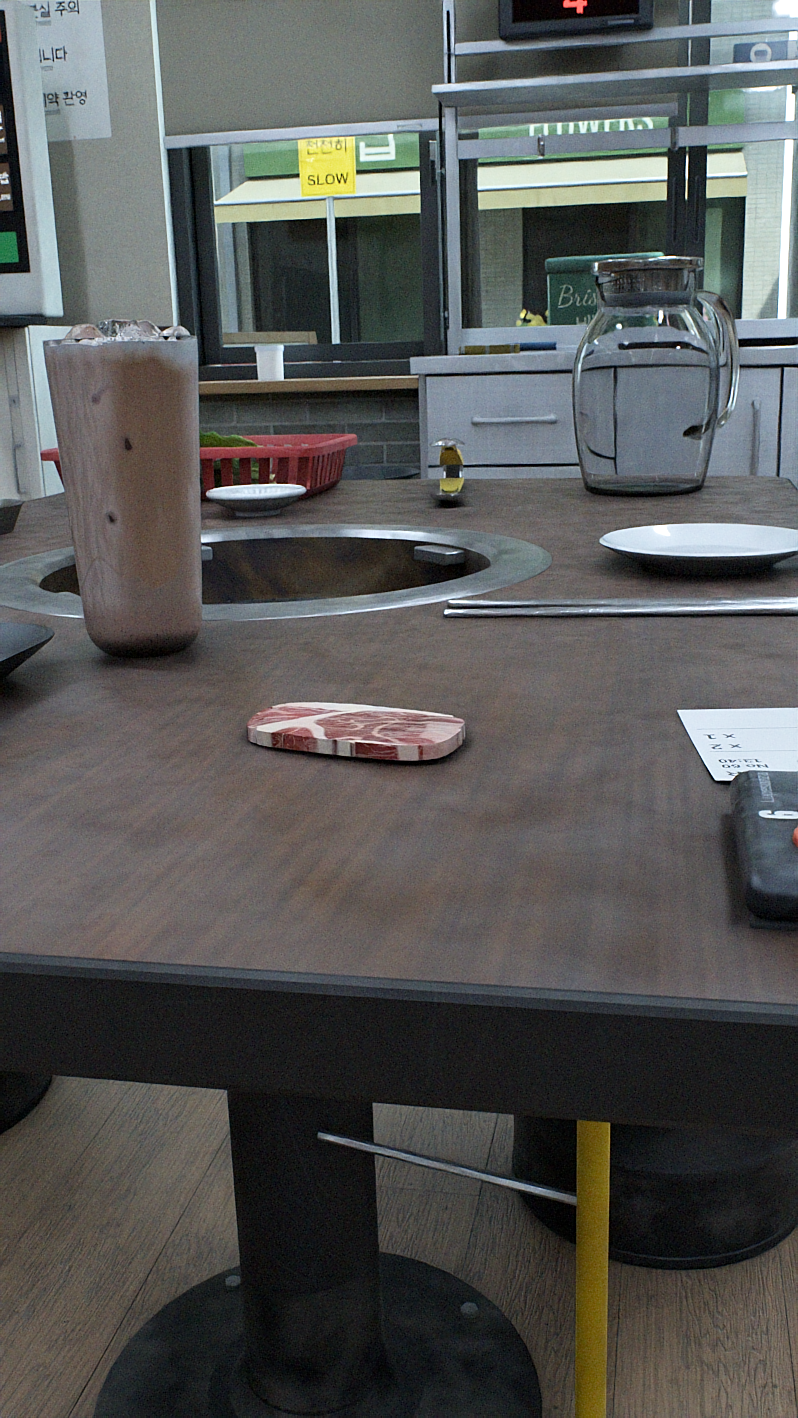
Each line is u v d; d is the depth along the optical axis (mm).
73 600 775
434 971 303
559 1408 1082
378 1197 1361
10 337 3058
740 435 2601
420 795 423
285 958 312
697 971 299
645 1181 1221
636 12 2790
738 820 360
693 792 418
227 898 348
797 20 2768
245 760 466
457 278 3049
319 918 333
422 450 2756
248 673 594
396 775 444
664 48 2927
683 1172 1210
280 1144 964
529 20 2835
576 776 437
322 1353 1015
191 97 3158
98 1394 1111
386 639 655
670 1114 291
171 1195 1375
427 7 3000
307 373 3365
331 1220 988
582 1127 853
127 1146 1463
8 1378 1131
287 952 315
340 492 1355
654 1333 1161
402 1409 1054
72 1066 320
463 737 478
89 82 3231
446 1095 301
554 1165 1279
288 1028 304
